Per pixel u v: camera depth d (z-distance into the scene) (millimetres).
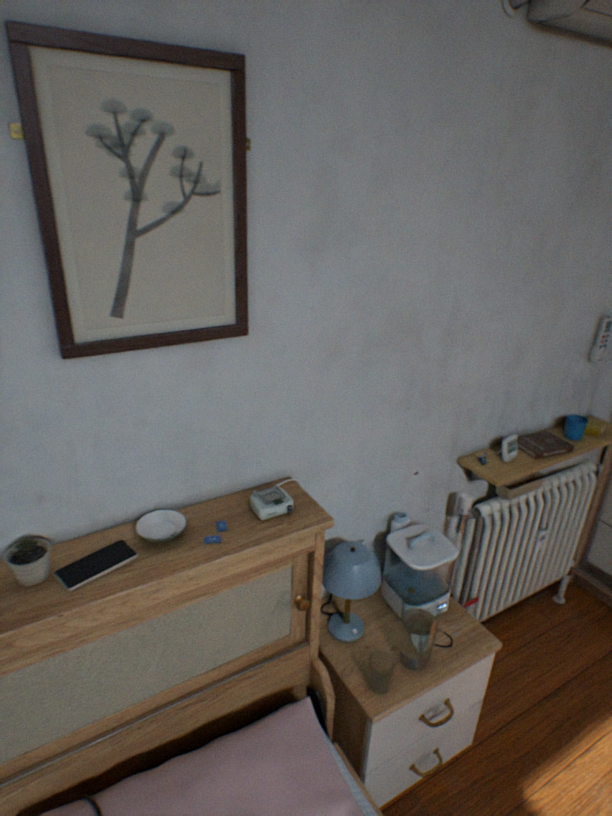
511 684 2056
